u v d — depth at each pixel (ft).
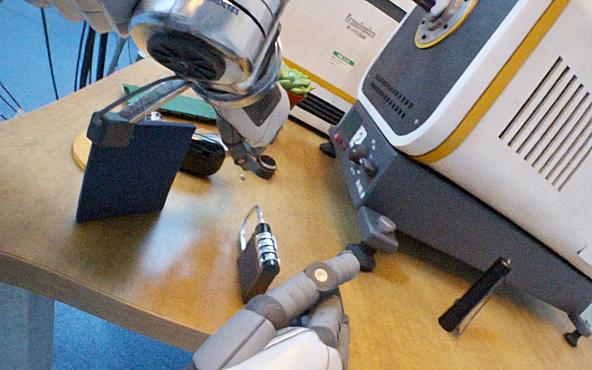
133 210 0.870
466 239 1.690
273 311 0.449
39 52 5.549
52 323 1.096
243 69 0.479
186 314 0.765
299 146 2.125
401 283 1.524
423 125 1.238
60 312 2.617
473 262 1.790
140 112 0.597
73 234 0.693
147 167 0.815
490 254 1.784
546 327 2.239
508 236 1.739
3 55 4.805
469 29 1.238
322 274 0.515
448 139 1.238
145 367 2.860
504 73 1.119
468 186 1.478
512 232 1.729
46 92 4.775
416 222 1.574
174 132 0.814
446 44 1.348
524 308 2.261
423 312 1.436
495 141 1.278
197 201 1.122
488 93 1.153
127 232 0.824
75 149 0.866
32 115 0.866
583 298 2.268
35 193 0.687
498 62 1.096
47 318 1.018
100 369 2.518
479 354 1.423
